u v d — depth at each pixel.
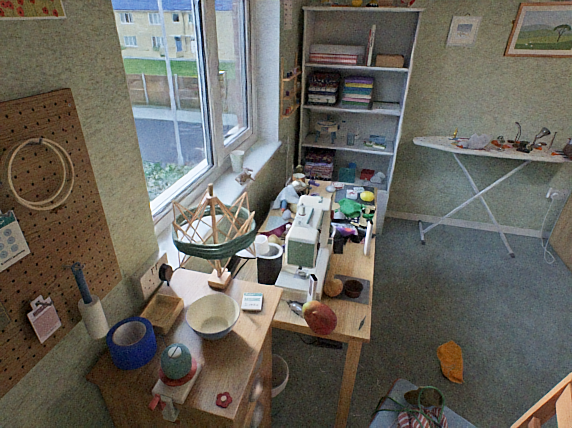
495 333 2.181
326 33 2.798
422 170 3.157
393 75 2.818
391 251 2.941
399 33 2.666
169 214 1.457
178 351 0.800
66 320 0.768
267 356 1.215
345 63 2.610
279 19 2.072
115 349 0.834
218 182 1.849
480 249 2.981
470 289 2.536
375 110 2.691
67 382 0.824
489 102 2.758
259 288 1.137
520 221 3.145
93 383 0.853
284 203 1.954
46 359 0.755
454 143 2.714
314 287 1.239
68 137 0.706
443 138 2.829
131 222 0.978
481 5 2.482
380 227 3.099
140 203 1.006
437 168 3.113
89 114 0.776
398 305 2.388
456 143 2.715
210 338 0.913
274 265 1.411
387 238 3.113
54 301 0.729
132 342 0.940
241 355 0.910
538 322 2.267
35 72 0.640
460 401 1.789
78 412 0.875
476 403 1.781
